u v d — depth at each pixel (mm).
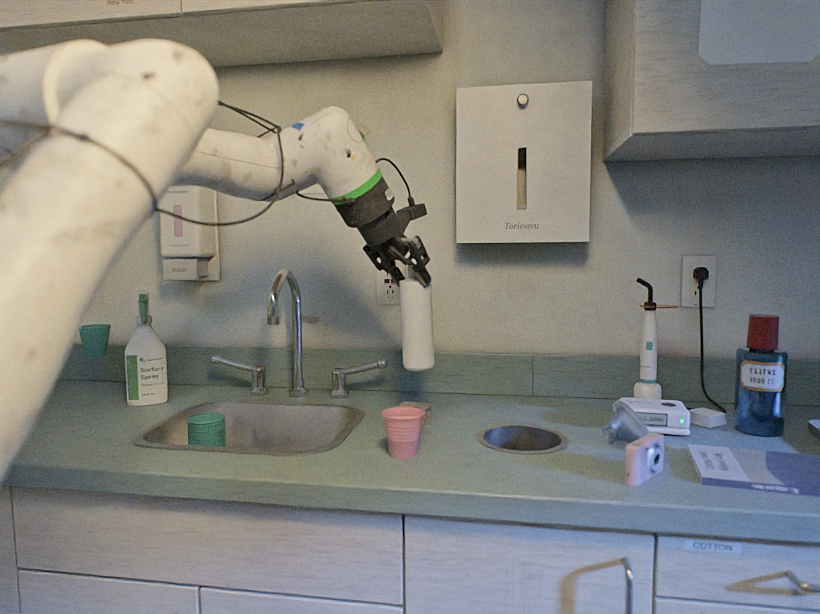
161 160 505
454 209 1373
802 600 787
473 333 1391
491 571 857
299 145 939
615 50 1156
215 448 1010
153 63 515
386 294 1411
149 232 1511
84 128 466
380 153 1391
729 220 1274
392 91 1373
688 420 1055
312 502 872
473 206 1260
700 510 778
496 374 1370
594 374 1332
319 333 1457
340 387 1356
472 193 1258
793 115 951
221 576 934
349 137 941
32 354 398
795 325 1270
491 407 1271
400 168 1386
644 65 982
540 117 1220
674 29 969
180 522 938
